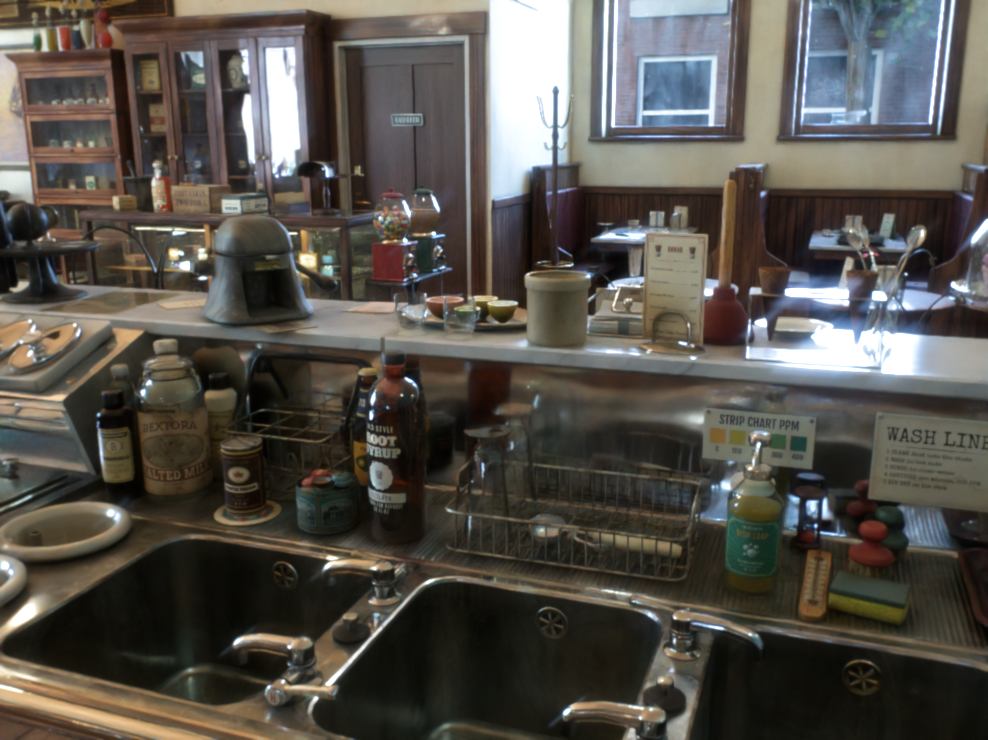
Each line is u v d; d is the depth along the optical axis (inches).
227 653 59.60
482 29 218.90
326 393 67.54
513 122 240.18
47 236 82.62
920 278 251.98
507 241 242.73
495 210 232.07
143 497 64.52
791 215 276.36
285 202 180.33
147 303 77.30
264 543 57.06
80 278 199.38
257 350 68.73
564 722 37.70
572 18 284.37
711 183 282.23
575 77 288.78
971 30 249.91
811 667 46.54
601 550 53.14
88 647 51.91
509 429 63.16
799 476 57.14
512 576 52.46
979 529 54.25
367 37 229.16
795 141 271.38
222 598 58.80
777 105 270.78
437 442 65.32
